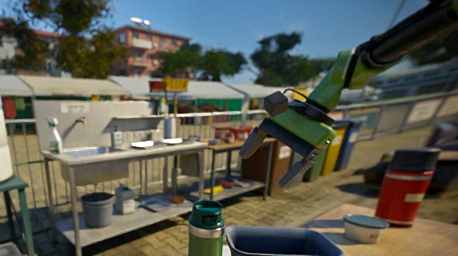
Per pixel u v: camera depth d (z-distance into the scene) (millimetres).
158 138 2985
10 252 1798
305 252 649
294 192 3845
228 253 1425
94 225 2298
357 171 4961
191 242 564
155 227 2780
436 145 4560
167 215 2569
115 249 2368
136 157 2168
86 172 2031
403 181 943
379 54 360
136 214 2605
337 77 405
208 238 538
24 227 1877
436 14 319
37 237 2616
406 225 975
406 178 938
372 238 858
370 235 855
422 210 3203
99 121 2520
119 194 2584
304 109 420
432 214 3110
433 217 3033
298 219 2945
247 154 510
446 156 3645
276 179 3654
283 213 3106
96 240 2109
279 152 3504
